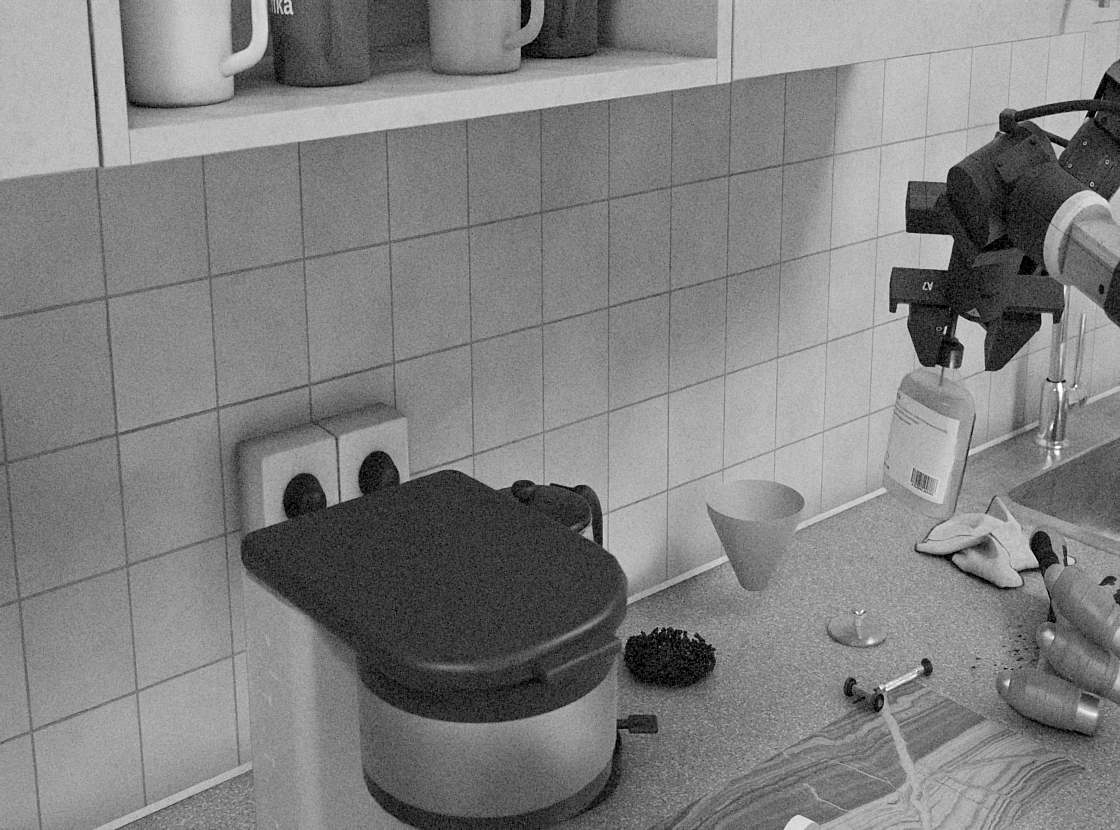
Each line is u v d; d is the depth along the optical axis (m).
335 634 0.884
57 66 0.869
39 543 1.248
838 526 1.946
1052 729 1.478
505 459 1.579
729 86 1.710
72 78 0.876
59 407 1.239
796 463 1.913
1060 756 1.432
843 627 1.664
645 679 1.579
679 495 1.773
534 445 1.603
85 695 1.300
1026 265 1.358
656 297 1.689
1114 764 1.419
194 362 1.315
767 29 1.268
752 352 1.818
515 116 1.508
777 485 1.742
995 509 1.948
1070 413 2.346
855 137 1.879
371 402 1.450
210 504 1.350
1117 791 1.378
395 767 0.867
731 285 1.771
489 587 0.902
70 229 1.219
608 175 1.608
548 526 0.987
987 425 2.202
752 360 1.820
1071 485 2.169
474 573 0.921
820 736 1.469
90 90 0.884
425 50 1.318
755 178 1.767
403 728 0.857
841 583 1.789
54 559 1.260
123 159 0.905
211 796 1.386
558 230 1.573
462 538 0.970
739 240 1.767
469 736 0.842
